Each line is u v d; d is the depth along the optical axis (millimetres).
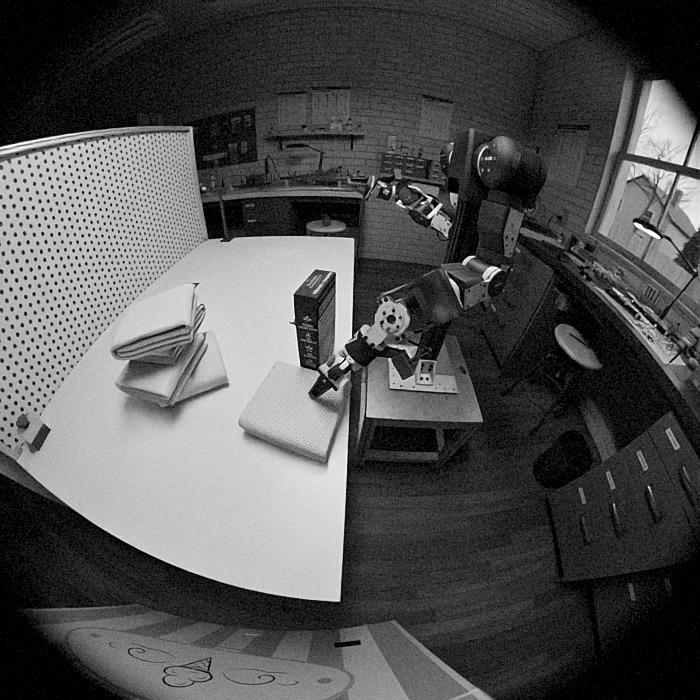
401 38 1123
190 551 256
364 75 1444
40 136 1010
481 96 1402
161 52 1038
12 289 262
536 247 1037
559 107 1001
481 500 909
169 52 1065
